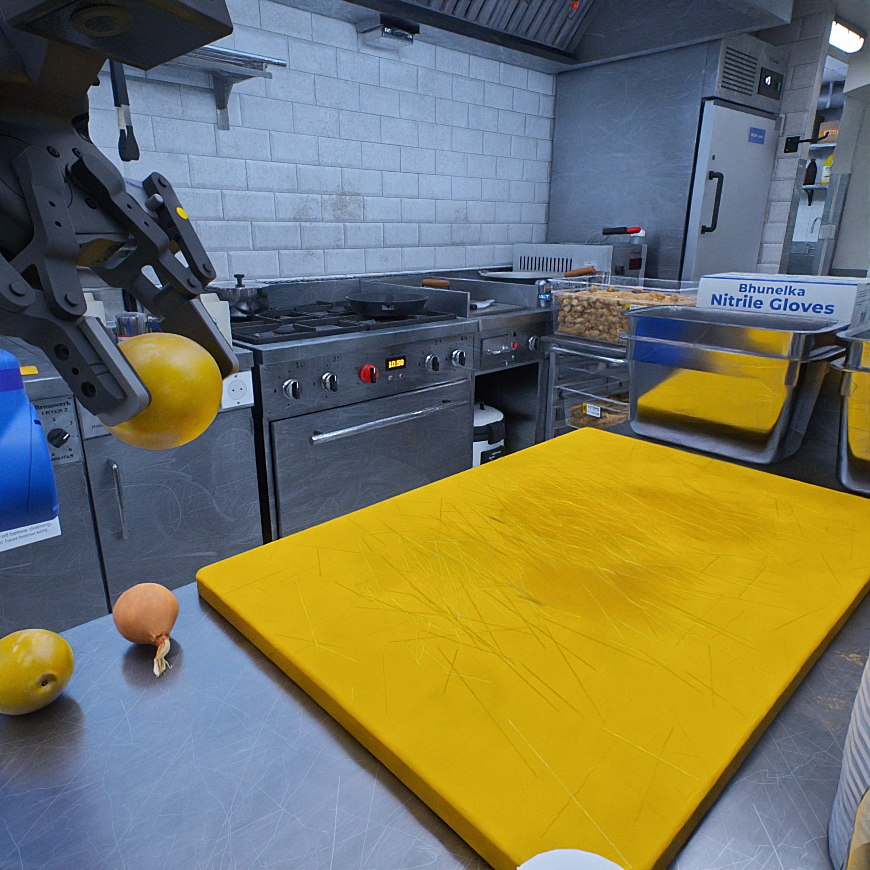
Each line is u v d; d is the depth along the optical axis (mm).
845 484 758
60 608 1434
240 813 344
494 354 2226
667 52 2726
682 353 859
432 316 2087
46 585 1403
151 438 261
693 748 362
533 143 3160
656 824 317
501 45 2626
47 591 1407
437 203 2825
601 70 2953
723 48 2590
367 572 539
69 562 1424
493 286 2538
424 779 343
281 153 2275
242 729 400
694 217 2783
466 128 2847
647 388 915
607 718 383
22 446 762
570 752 358
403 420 1908
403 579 529
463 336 2112
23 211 237
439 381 2094
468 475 749
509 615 481
